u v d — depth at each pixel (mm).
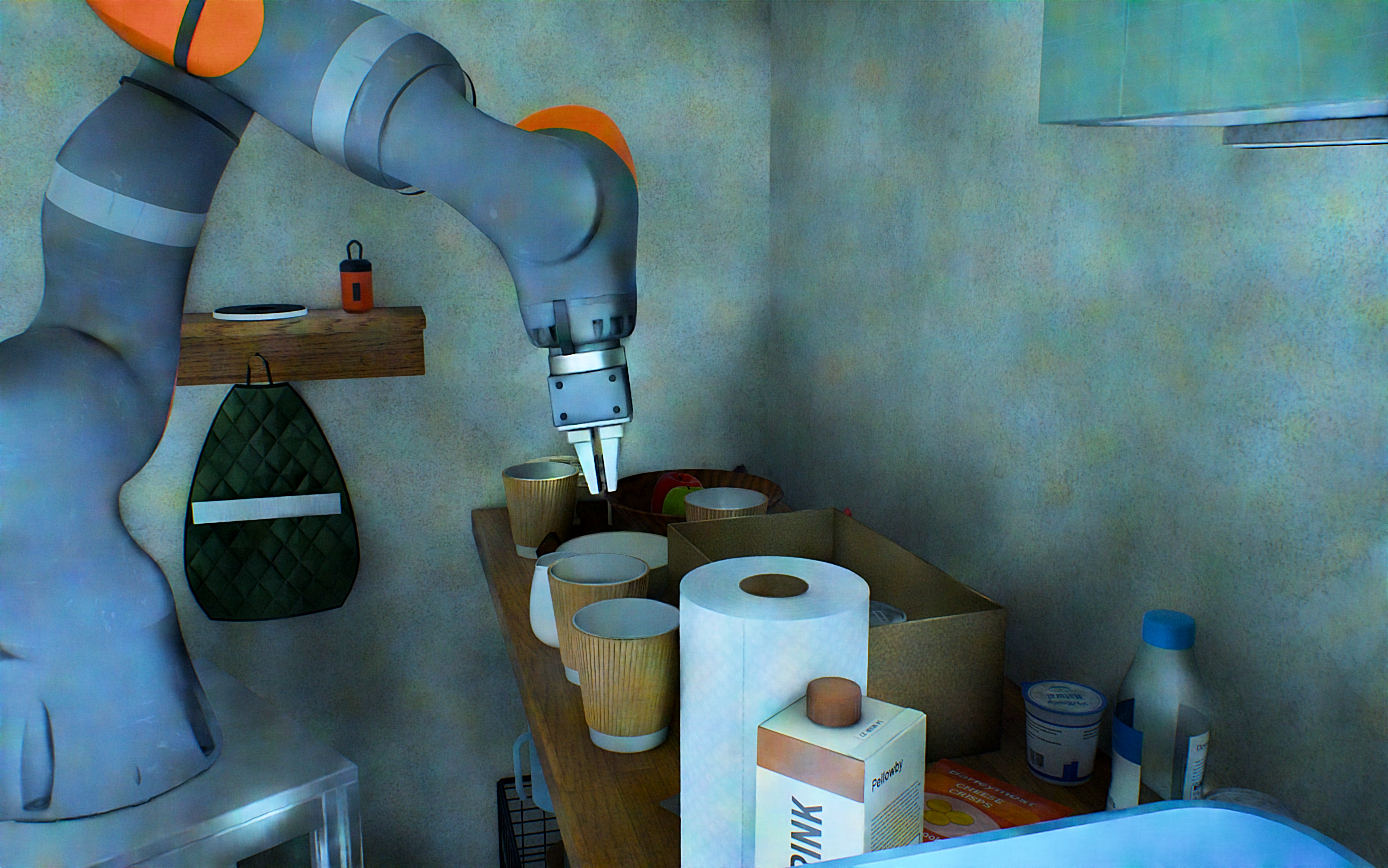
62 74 1572
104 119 1060
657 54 1757
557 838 1957
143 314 1127
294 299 1697
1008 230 1156
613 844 899
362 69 983
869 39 1448
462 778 1896
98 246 1059
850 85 1512
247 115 1136
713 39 1773
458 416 1786
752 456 1914
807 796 645
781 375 1830
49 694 1118
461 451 1797
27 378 1063
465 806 1907
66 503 1075
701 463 1895
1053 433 1097
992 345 1197
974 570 1259
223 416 1670
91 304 1127
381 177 1014
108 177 1044
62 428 1064
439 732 1873
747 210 1835
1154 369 949
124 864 1063
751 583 792
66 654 1118
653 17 1746
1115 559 1014
